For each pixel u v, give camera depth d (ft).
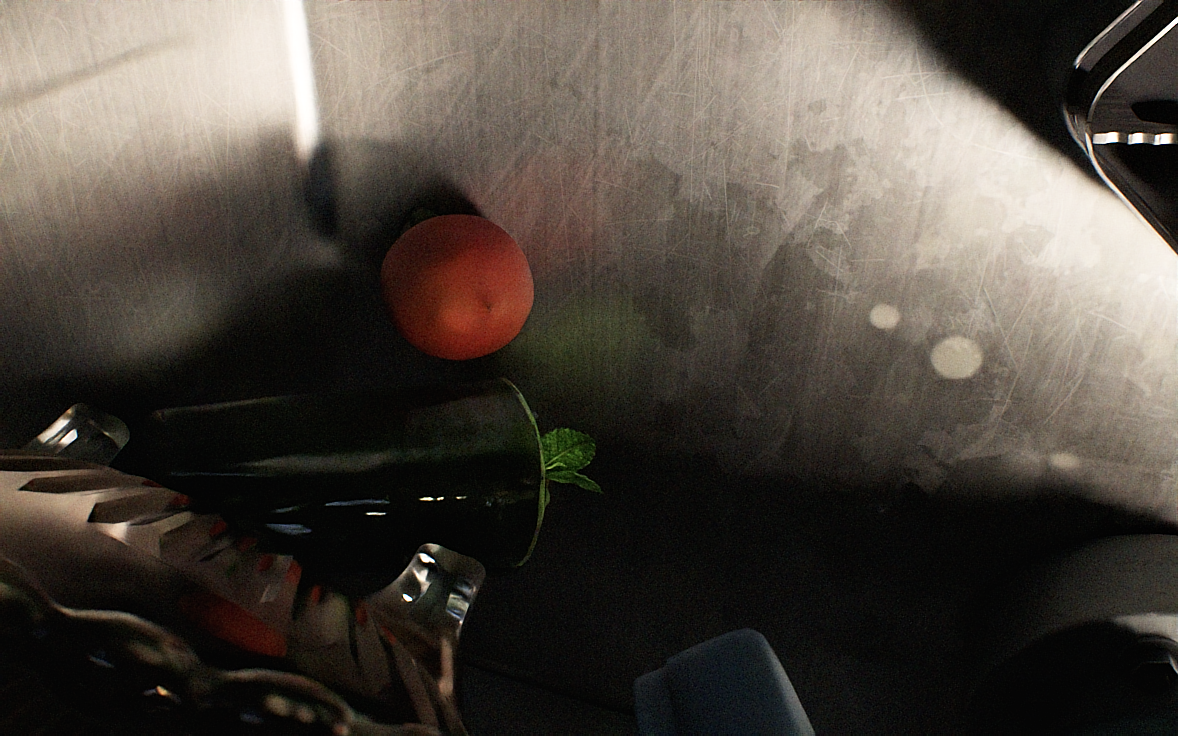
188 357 1.048
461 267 0.981
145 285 0.954
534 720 1.614
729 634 0.221
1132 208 0.611
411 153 1.145
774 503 1.257
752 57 0.935
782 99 0.949
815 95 0.934
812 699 1.460
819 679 1.427
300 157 1.172
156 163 0.929
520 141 1.084
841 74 0.913
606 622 1.524
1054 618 1.032
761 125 0.973
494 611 1.616
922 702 1.378
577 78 1.015
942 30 0.853
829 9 0.880
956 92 0.881
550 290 1.189
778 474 1.227
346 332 1.348
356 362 1.381
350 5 1.056
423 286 0.989
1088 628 0.996
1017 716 1.073
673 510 1.329
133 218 0.915
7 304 0.779
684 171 1.034
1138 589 0.992
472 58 1.044
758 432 1.200
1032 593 1.097
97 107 0.832
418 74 1.079
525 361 1.270
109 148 0.860
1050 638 1.024
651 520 1.355
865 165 0.957
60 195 0.813
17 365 0.804
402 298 1.013
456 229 1.013
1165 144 0.673
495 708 1.634
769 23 0.909
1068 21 0.734
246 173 1.079
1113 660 1.009
